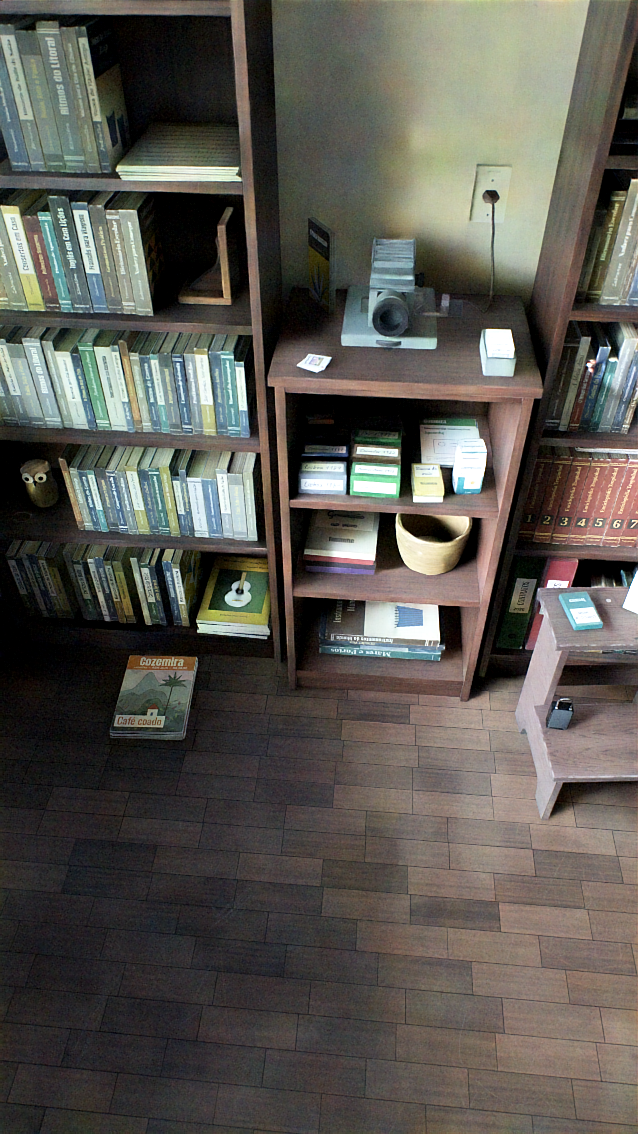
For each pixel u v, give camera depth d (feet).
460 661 7.331
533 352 5.282
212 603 7.574
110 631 7.605
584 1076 5.113
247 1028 5.320
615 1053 5.210
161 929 5.806
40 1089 5.060
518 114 5.162
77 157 4.655
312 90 5.169
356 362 5.181
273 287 5.611
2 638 7.935
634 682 6.852
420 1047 5.236
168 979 5.550
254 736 7.062
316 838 6.337
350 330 5.239
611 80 4.076
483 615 6.497
